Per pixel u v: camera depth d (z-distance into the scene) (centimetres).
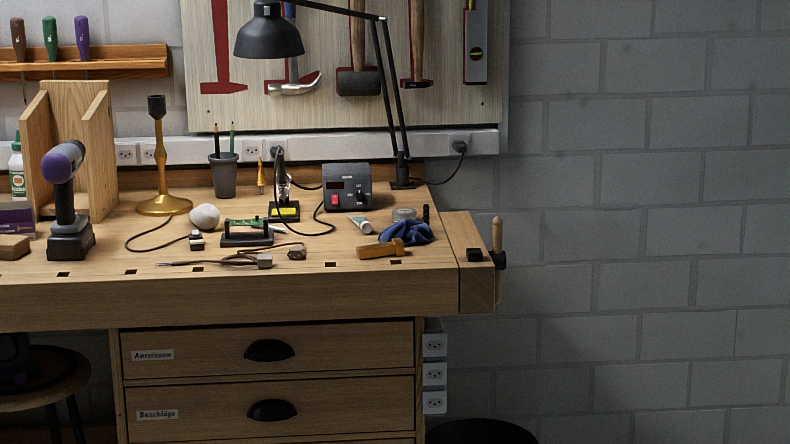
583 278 312.9
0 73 283.9
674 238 311.6
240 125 290.6
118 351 245.0
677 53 297.2
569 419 324.7
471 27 284.6
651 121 301.9
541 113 299.0
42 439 305.2
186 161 290.5
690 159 305.6
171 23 285.6
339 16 284.7
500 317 314.5
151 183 294.5
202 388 248.6
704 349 321.6
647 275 314.1
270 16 247.0
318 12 284.0
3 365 263.6
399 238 245.0
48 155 236.1
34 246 252.5
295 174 296.6
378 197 284.9
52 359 275.5
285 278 234.7
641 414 325.9
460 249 247.2
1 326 233.1
